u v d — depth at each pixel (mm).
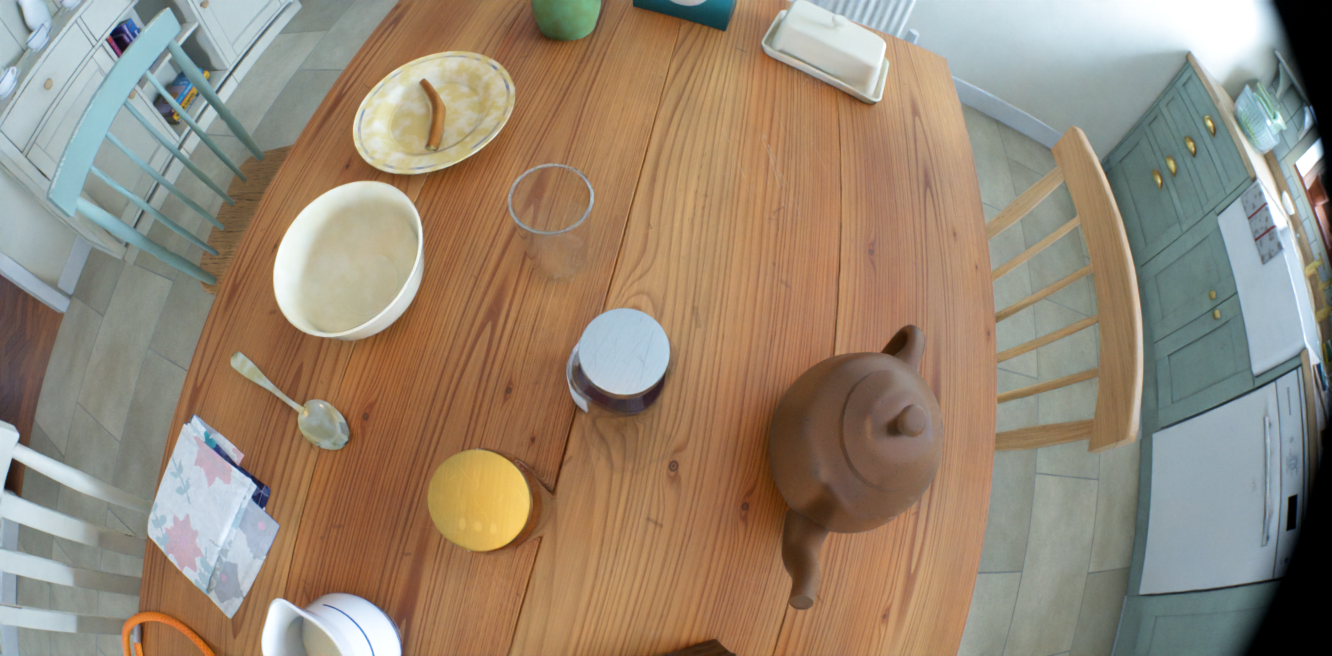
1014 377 1193
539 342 454
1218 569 421
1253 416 465
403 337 455
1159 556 725
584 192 513
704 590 371
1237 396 562
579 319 462
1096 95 1211
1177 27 687
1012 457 1101
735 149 535
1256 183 478
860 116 562
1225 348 654
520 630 359
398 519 393
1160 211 1053
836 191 516
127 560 952
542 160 529
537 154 532
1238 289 598
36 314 1279
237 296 472
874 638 342
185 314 1282
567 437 424
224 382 435
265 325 459
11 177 864
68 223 1201
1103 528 964
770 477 407
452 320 462
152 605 328
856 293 471
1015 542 1001
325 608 289
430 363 446
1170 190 979
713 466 412
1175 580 598
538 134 542
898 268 481
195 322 1271
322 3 1877
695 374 442
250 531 375
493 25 622
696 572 378
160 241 1393
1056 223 1413
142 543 480
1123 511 972
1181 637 446
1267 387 420
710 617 362
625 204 507
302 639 300
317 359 447
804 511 335
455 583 373
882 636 342
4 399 1106
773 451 360
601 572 379
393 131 544
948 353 445
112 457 1081
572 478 409
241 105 1631
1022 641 868
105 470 1060
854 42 543
